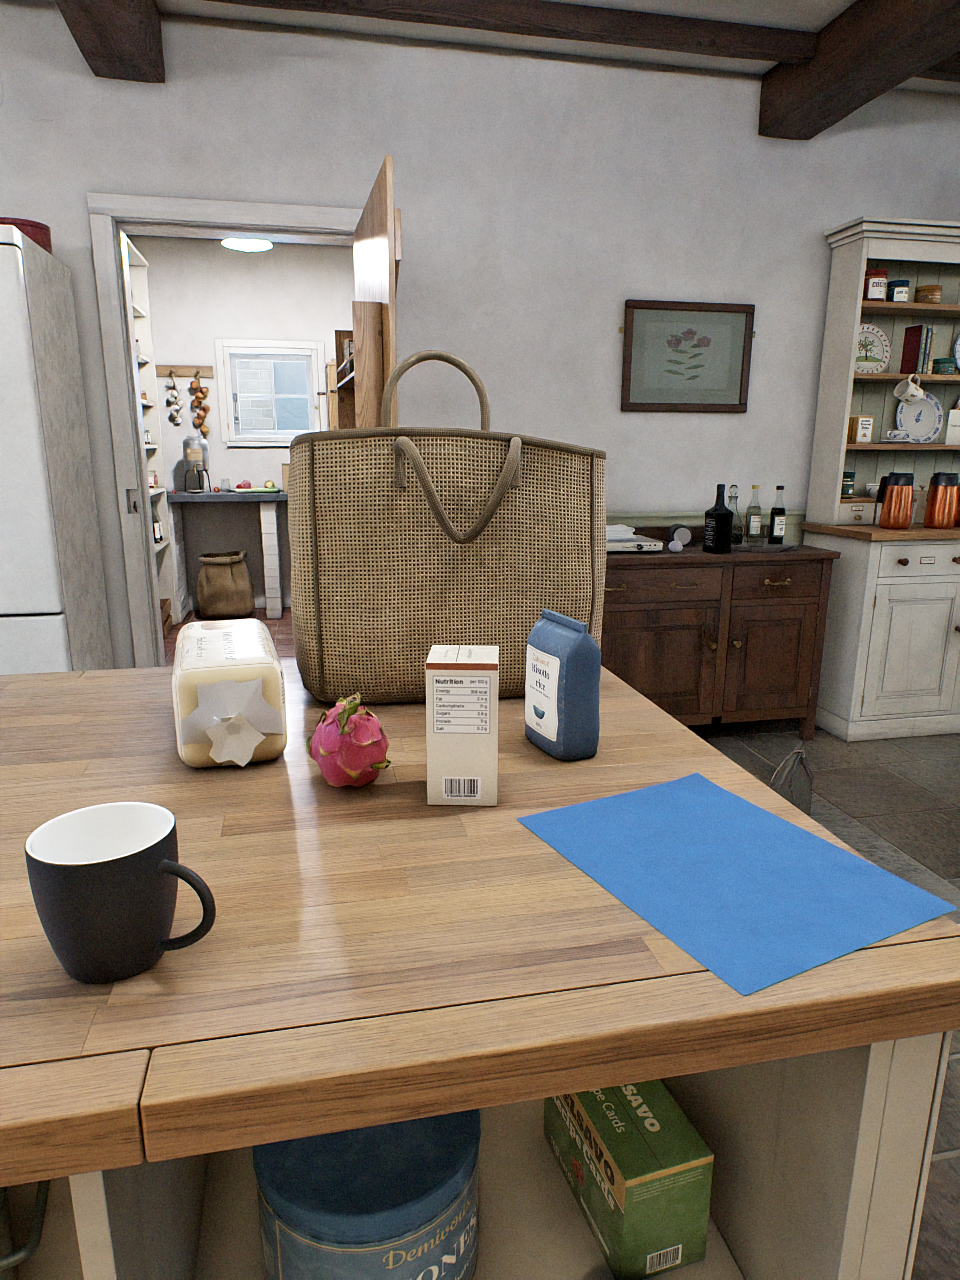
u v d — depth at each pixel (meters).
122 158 2.901
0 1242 0.691
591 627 1.084
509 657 1.071
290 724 0.994
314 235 3.127
